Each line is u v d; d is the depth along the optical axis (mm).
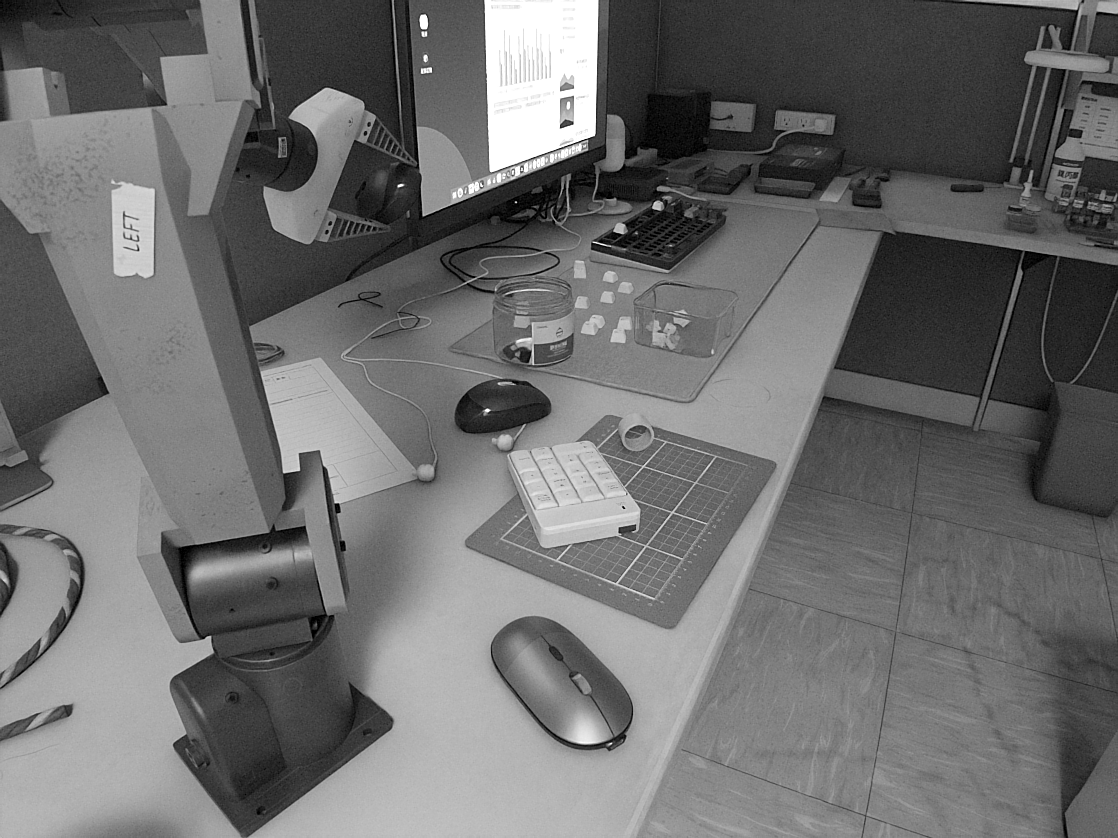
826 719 1299
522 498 619
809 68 1964
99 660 465
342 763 403
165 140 189
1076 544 1719
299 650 367
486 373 840
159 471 272
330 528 327
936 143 1903
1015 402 2088
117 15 217
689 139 2004
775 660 1425
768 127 2078
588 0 1205
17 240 696
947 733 1263
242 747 366
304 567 347
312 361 869
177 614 329
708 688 1367
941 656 1423
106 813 370
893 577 1632
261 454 286
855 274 1165
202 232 211
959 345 2094
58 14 193
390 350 898
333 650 390
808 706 1326
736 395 800
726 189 1633
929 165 1933
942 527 1789
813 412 773
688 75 2113
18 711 424
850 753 1235
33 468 654
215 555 338
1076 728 1255
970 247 1973
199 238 211
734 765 1220
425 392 803
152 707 434
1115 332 1889
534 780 400
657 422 749
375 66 1107
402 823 375
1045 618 1505
